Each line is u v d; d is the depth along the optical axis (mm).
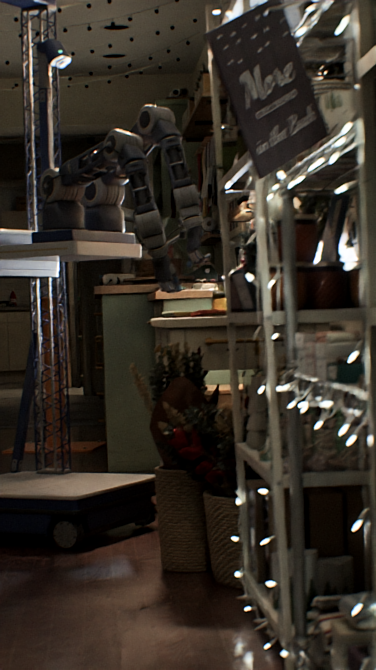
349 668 2219
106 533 4950
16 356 16950
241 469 3599
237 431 3596
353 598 2339
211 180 7782
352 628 2308
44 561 4413
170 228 8781
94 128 9972
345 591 3157
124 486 4859
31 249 4710
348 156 2408
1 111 9945
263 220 2818
